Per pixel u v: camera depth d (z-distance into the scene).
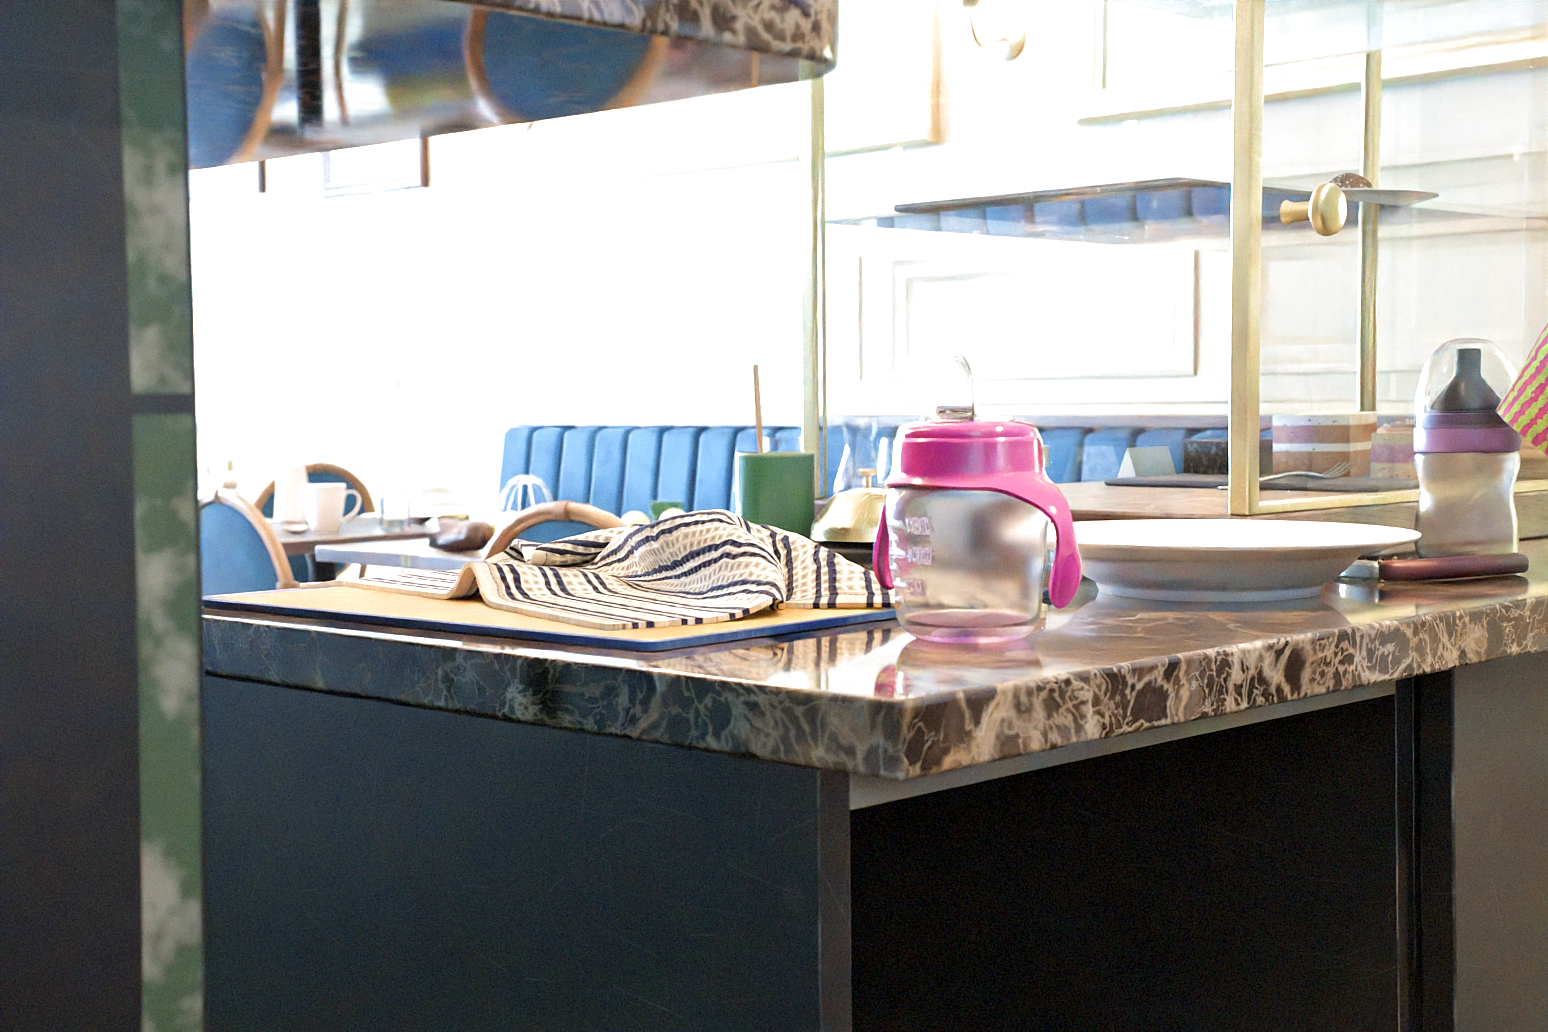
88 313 0.530
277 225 6.430
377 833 0.989
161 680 0.547
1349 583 1.212
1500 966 1.151
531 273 5.602
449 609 1.064
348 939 1.008
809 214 1.519
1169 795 1.207
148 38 0.540
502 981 0.928
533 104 0.786
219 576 3.757
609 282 5.389
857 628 0.997
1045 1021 1.276
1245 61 1.269
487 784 0.930
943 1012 1.332
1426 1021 1.128
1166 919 1.213
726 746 0.823
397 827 0.977
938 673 0.834
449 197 5.841
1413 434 1.345
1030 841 1.277
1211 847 1.189
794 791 0.799
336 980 1.016
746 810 0.817
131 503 0.540
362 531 4.637
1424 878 1.124
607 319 5.401
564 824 0.894
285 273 6.390
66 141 0.525
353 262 6.132
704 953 0.838
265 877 1.056
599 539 1.265
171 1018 0.553
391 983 0.985
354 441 6.199
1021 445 0.924
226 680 1.073
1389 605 1.088
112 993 0.541
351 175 6.136
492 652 0.924
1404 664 1.027
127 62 0.536
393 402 6.057
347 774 1.003
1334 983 1.141
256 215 6.506
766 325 5.015
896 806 1.351
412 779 0.968
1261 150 1.277
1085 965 1.254
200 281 6.722
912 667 0.853
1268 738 1.161
